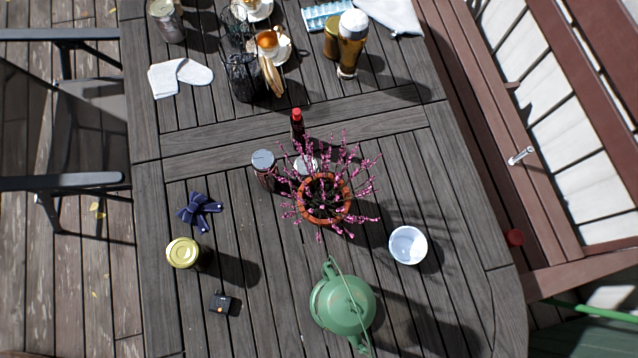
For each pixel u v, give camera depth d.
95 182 1.080
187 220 0.903
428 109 1.054
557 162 1.533
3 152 1.200
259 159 0.803
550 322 1.589
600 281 1.476
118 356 1.492
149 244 0.902
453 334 0.858
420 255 0.872
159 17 0.999
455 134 1.030
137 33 1.108
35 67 1.926
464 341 0.854
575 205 1.489
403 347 0.845
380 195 0.964
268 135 1.011
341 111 1.042
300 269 0.895
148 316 0.848
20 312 1.534
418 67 1.100
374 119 1.037
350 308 0.556
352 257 0.908
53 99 1.868
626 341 1.085
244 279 0.897
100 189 1.281
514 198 1.317
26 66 1.926
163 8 1.011
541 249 1.270
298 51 1.106
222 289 0.876
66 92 1.414
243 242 0.912
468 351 0.856
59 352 1.490
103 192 1.294
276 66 1.057
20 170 1.241
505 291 0.893
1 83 1.234
